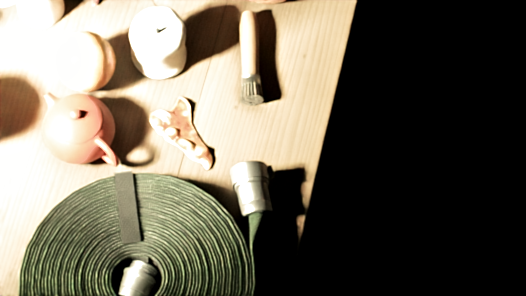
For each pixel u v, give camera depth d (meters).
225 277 1.654
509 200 2.614
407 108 2.686
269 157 1.769
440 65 2.725
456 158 2.645
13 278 1.697
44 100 1.795
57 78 1.808
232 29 1.843
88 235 1.674
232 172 1.721
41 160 1.761
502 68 2.725
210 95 1.803
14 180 1.749
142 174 1.709
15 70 1.812
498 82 2.712
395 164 2.638
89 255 1.664
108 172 1.756
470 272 2.554
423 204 2.606
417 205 2.604
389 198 2.609
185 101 1.791
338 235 2.577
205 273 1.659
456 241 2.588
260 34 1.840
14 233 1.721
